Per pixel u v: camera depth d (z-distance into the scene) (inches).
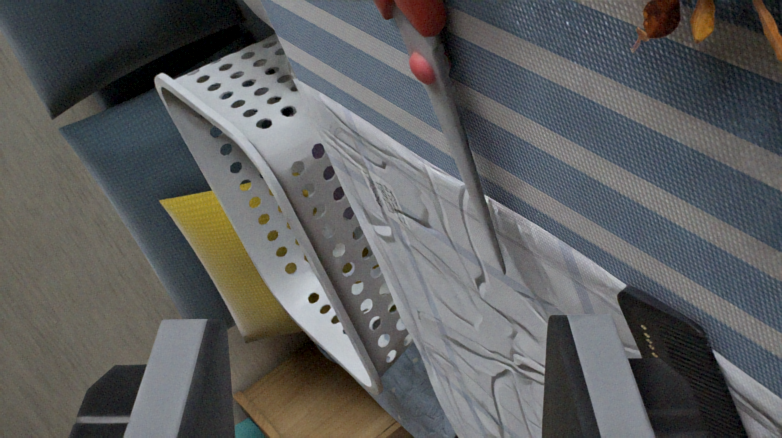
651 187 12.71
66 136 90.18
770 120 10.25
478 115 15.34
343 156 21.30
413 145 18.05
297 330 97.18
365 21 16.58
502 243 17.34
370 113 18.78
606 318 5.37
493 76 14.26
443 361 24.28
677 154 11.86
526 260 16.96
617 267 14.66
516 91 14.00
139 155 90.73
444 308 21.94
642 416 4.69
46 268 101.91
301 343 120.09
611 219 13.98
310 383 115.98
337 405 112.70
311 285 88.48
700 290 13.22
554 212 15.22
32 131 96.53
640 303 14.22
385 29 16.16
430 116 16.74
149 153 90.80
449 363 24.00
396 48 16.25
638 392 4.84
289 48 20.19
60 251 101.99
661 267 13.67
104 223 103.18
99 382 5.22
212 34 95.55
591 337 5.22
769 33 9.03
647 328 14.46
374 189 20.97
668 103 11.43
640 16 10.92
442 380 25.42
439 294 21.65
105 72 86.95
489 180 16.38
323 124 21.12
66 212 100.88
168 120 90.39
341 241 72.34
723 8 9.85
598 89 12.37
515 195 15.94
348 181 22.01
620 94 12.07
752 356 13.16
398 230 21.30
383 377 95.16
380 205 21.27
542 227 15.85
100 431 4.90
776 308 12.10
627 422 4.65
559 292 16.67
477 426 25.26
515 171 15.45
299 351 119.74
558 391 5.24
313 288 88.41
